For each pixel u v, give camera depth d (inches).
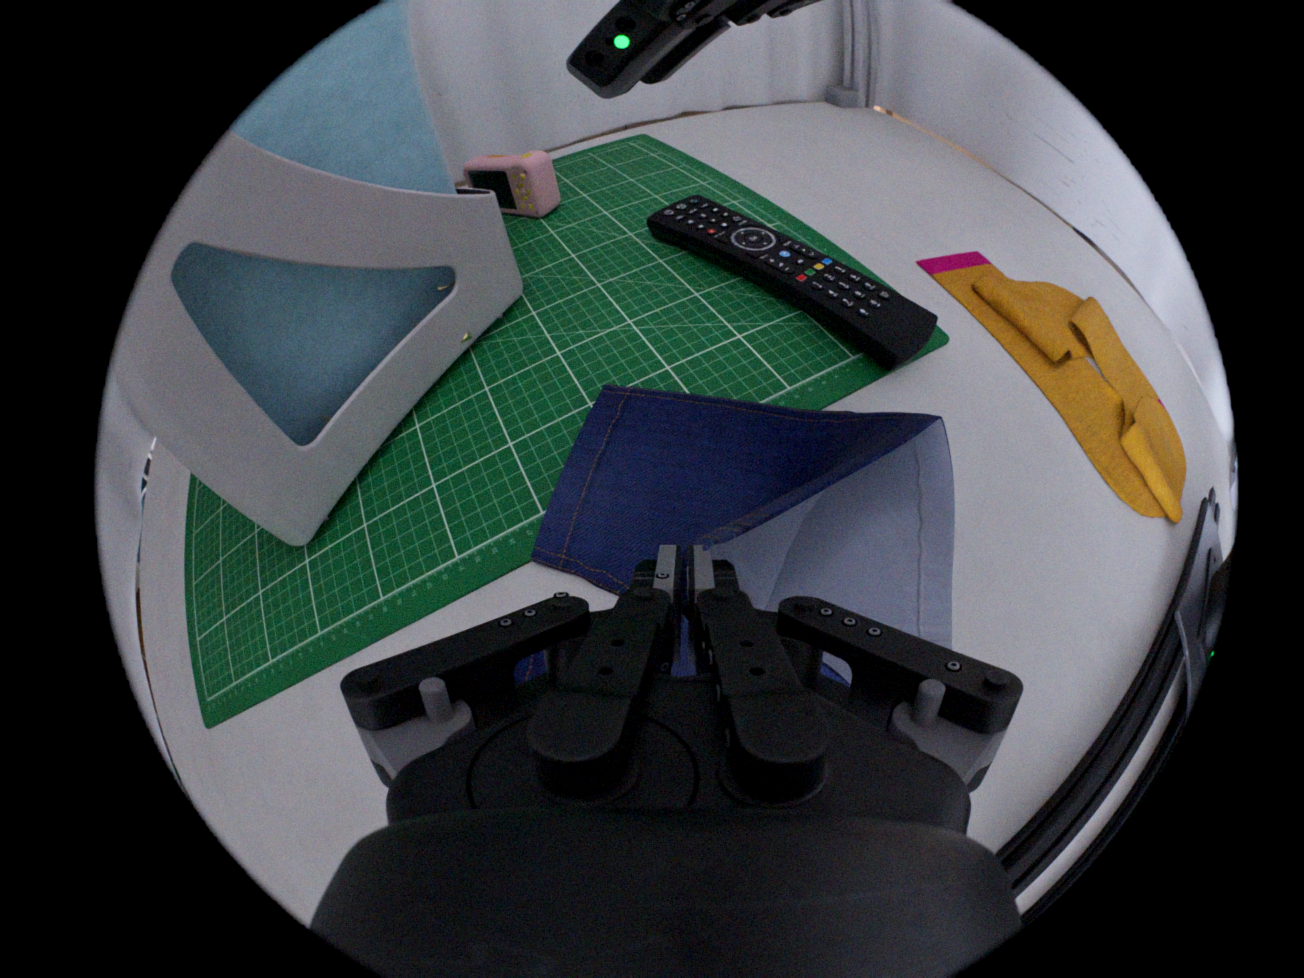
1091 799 4.60
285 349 8.19
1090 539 8.27
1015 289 12.00
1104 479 8.88
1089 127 8.23
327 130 5.91
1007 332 11.32
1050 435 9.68
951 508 8.32
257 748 7.24
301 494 8.72
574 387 11.17
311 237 6.29
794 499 6.21
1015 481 9.20
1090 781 4.75
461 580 9.06
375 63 5.46
